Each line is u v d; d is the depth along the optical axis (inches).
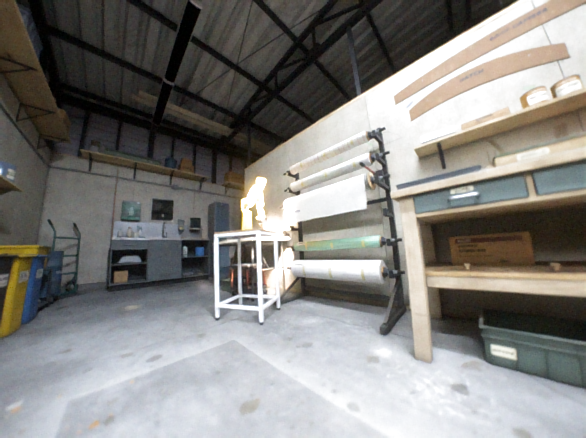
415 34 114.84
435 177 32.17
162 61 109.30
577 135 20.89
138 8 80.79
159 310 70.08
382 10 98.99
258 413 23.22
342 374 30.28
